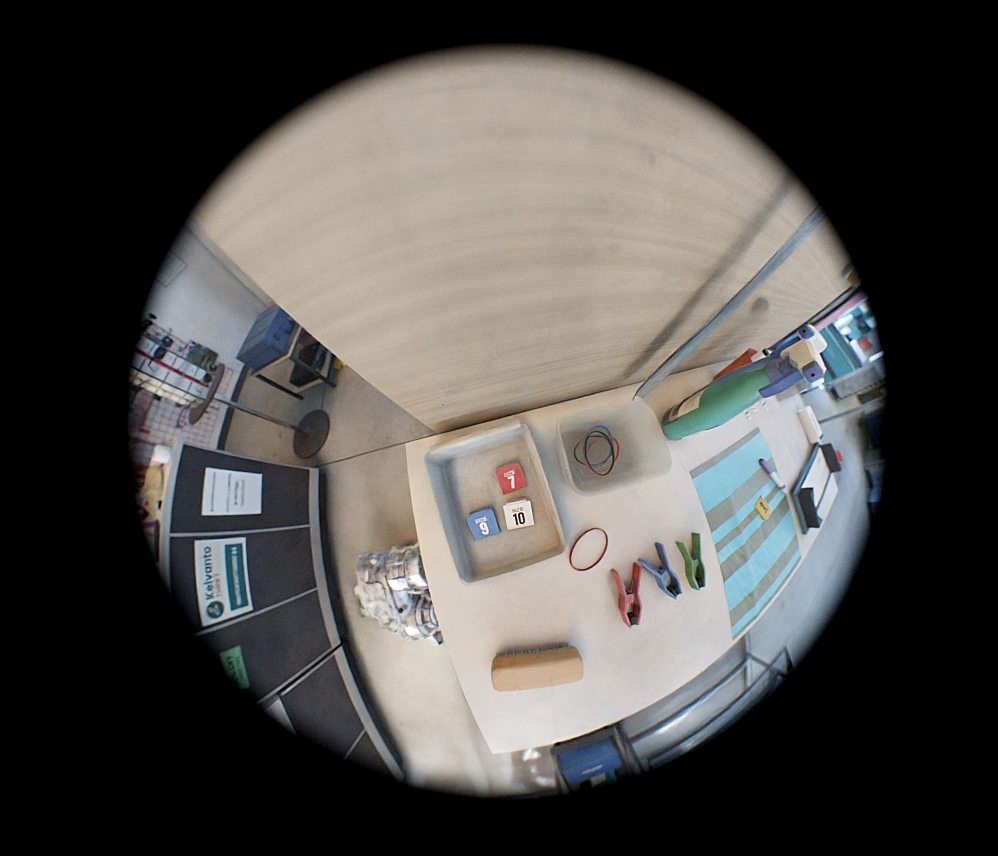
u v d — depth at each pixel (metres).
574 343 0.184
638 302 0.144
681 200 0.061
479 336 0.143
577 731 0.120
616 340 0.196
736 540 0.224
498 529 0.252
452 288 0.100
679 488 0.271
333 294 0.076
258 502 0.566
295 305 0.070
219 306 1.052
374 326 0.105
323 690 0.352
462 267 0.089
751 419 0.316
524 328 0.148
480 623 0.207
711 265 0.106
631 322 0.170
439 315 0.115
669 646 0.171
